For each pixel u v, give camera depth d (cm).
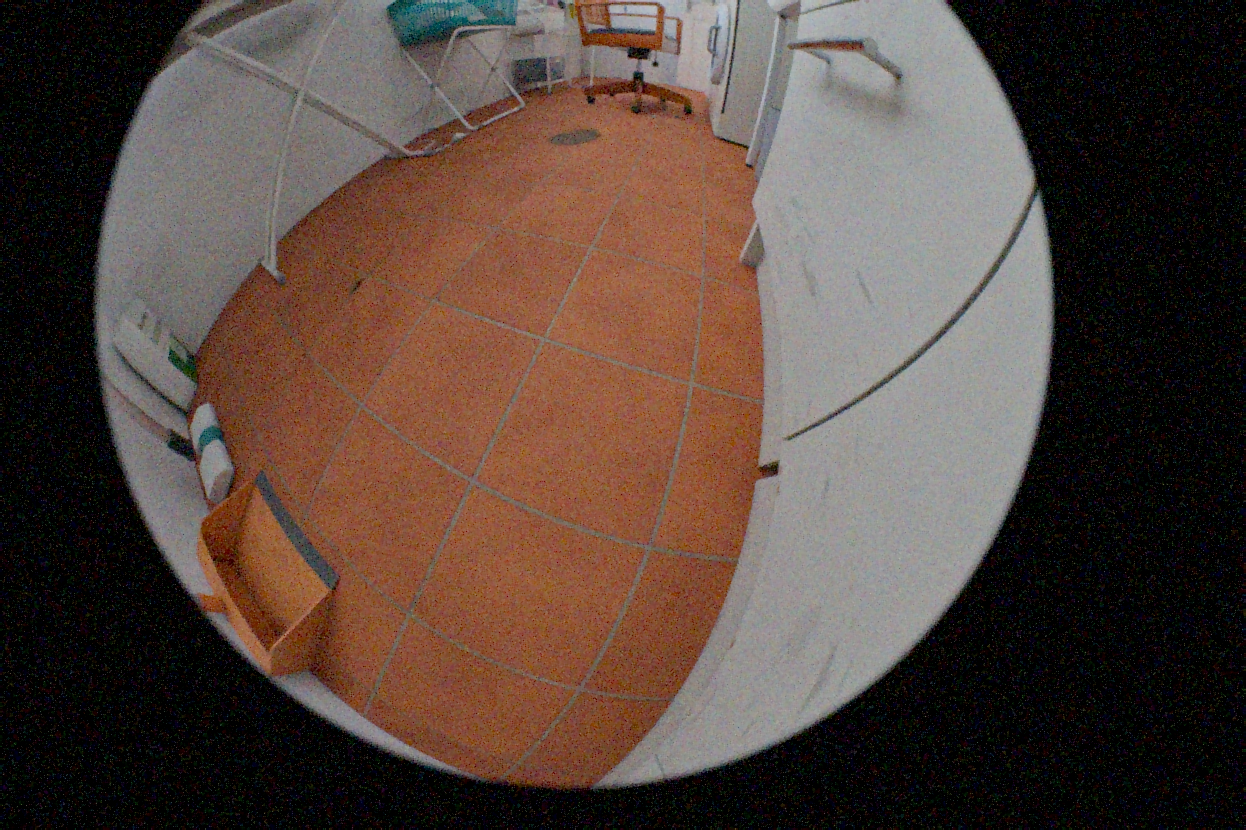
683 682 8.5
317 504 20.5
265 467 21.1
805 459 12.6
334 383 32.5
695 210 58.3
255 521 14.1
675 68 221.5
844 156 13.2
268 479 20.0
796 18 31.3
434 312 41.1
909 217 6.9
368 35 58.3
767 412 28.3
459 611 15.8
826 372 13.8
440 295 43.4
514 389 33.3
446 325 39.5
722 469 25.8
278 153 43.4
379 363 35.2
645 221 54.9
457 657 11.3
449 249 50.9
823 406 13.0
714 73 85.3
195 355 31.0
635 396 32.4
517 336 38.2
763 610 7.3
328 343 37.1
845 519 6.6
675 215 56.7
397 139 104.3
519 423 30.6
